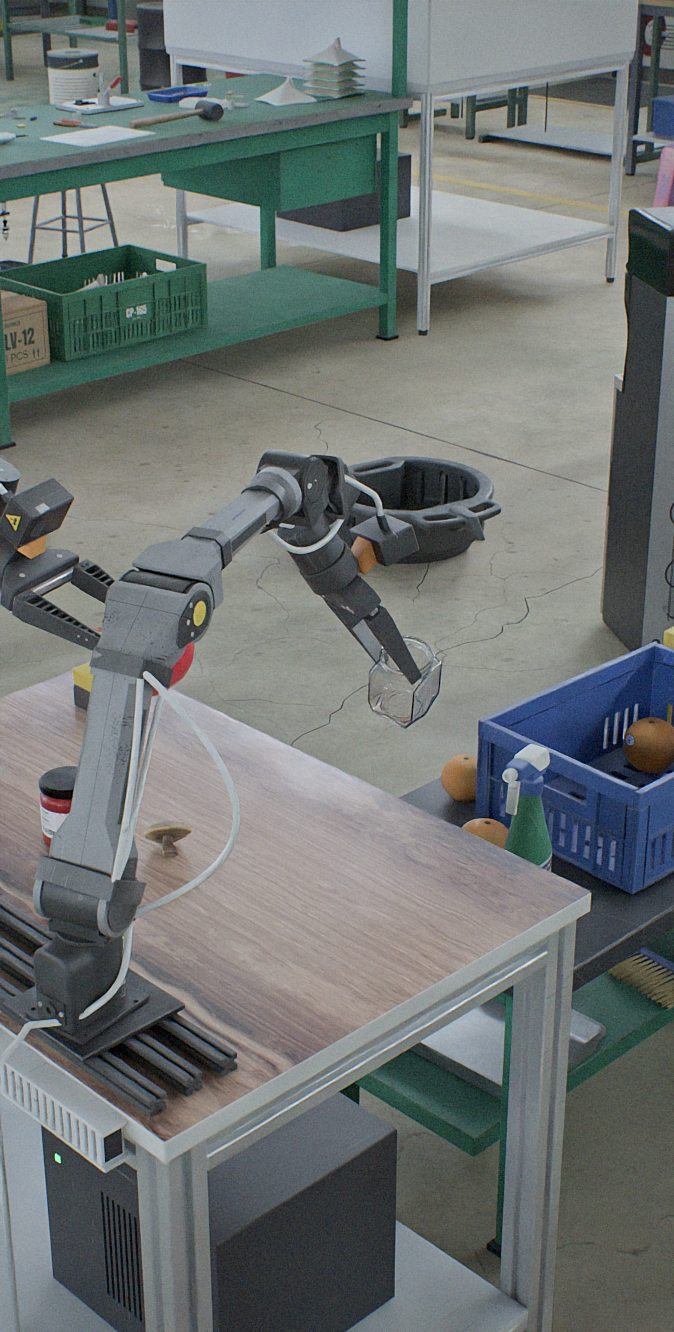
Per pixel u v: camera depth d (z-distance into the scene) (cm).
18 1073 185.7
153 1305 188.9
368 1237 228.8
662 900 268.6
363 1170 223.8
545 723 290.8
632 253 432.4
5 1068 188.1
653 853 269.9
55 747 245.1
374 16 675.3
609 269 773.9
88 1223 228.8
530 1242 231.0
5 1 1228.2
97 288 617.0
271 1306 219.3
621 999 304.3
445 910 210.5
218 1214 213.1
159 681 182.7
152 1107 178.6
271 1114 188.0
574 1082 289.0
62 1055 187.5
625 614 458.7
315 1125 226.7
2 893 214.0
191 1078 181.0
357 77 666.4
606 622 472.1
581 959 255.6
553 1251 235.0
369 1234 228.8
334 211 756.1
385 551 214.7
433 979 198.8
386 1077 286.7
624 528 453.9
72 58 1099.4
